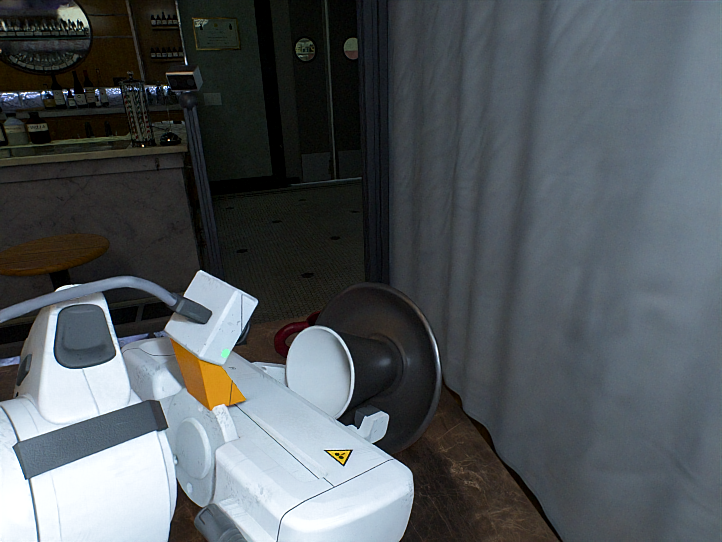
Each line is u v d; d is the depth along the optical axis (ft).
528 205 1.518
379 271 3.023
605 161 1.225
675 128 1.003
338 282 9.584
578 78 1.260
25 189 6.115
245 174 16.625
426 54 2.090
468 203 1.937
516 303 1.667
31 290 6.597
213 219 2.537
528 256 1.559
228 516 0.666
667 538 1.181
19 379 0.700
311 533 0.616
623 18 1.113
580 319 1.394
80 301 0.703
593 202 1.288
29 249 5.277
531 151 1.470
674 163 1.019
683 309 1.067
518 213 1.616
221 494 0.712
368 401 1.175
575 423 1.469
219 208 14.963
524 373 1.706
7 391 2.468
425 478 1.868
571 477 1.519
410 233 2.686
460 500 1.769
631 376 1.227
